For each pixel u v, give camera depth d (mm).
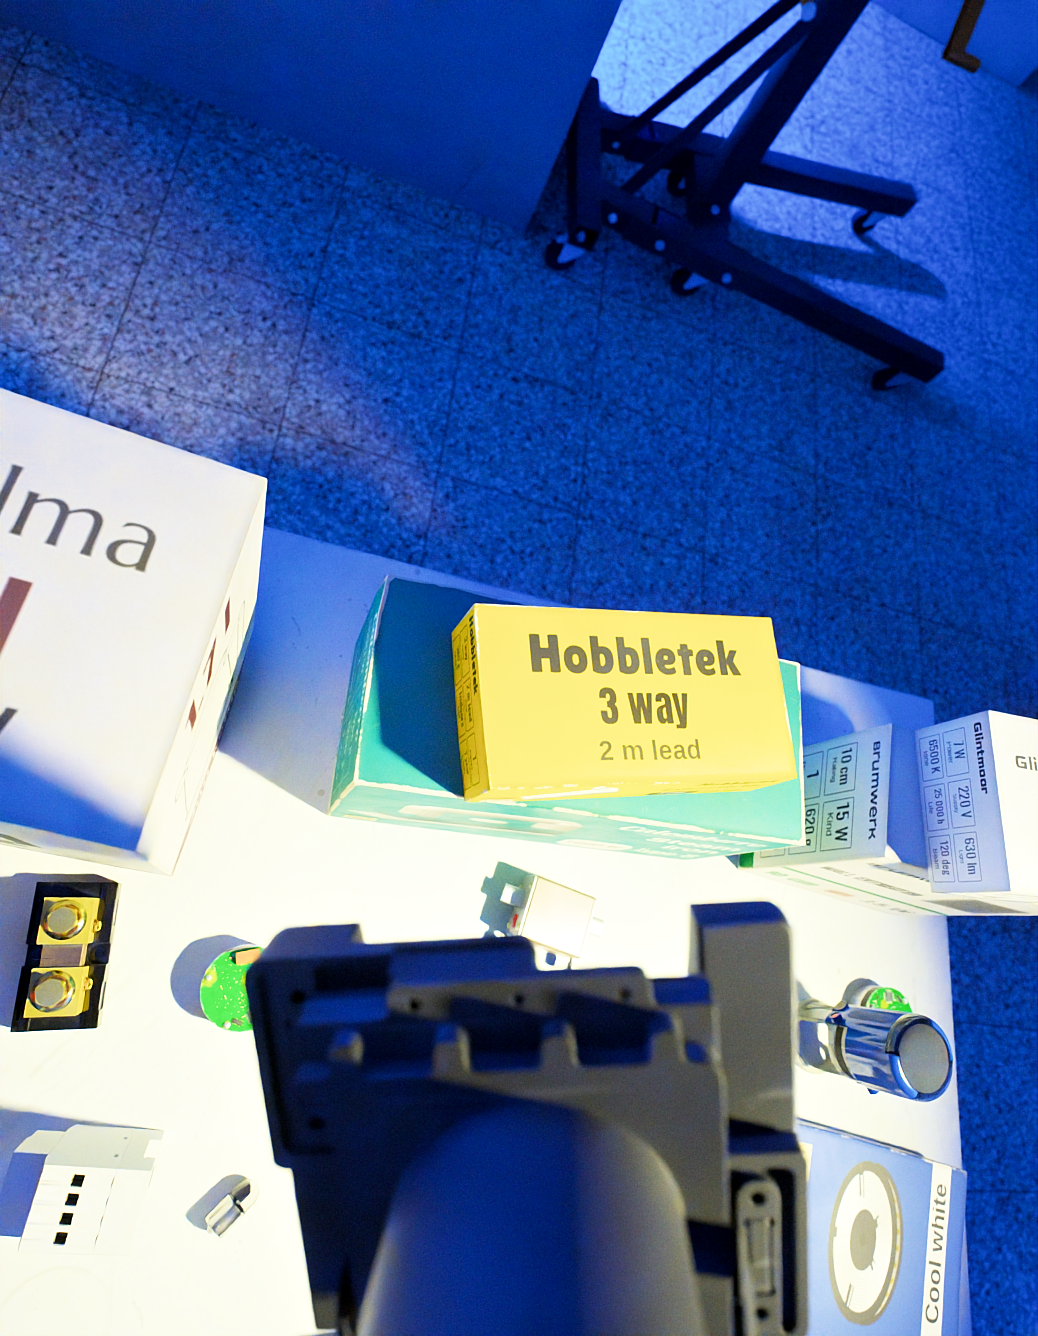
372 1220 151
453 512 1513
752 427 1858
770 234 2080
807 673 729
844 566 1838
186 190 1504
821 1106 614
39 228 1381
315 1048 150
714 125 2125
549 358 1701
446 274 1666
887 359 1938
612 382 1745
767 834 489
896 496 1968
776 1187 169
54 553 310
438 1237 122
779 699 461
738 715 448
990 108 2679
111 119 1490
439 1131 146
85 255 1397
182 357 1407
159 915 492
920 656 1844
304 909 523
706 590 1676
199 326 1435
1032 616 2024
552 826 501
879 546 1897
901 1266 560
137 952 483
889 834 504
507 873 578
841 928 665
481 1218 122
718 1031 167
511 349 1671
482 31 1395
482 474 1560
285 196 1579
